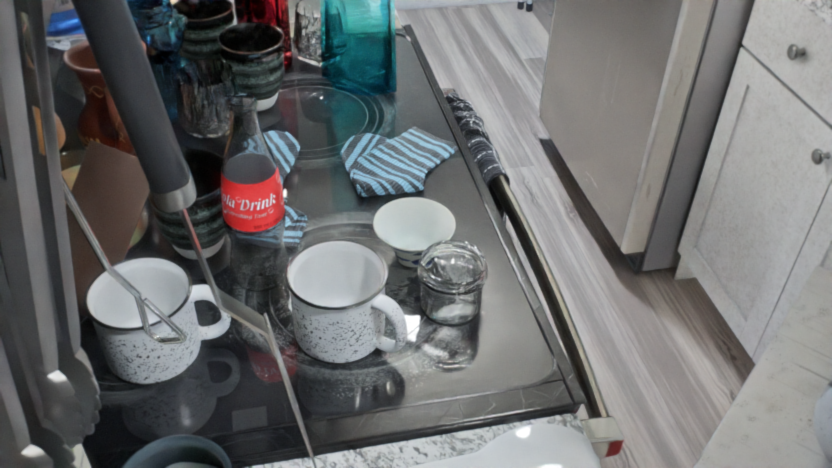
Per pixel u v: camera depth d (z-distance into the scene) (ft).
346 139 3.346
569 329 3.042
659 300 6.916
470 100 9.353
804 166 5.144
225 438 2.212
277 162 3.172
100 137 2.933
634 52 6.181
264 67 3.308
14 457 1.246
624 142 6.550
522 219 3.534
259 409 2.294
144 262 2.392
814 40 4.868
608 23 6.548
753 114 5.612
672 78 5.754
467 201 3.047
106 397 2.313
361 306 2.273
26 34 3.036
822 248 5.028
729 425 2.862
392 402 2.324
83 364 1.302
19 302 1.177
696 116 6.030
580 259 7.295
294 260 2.395
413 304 2.627
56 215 1.124
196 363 2.417
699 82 5.828
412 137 3.341
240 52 3.242
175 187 1.142
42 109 1.019
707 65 5.744
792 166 5.262
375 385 2.370
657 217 6.649
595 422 2.702
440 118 3.485
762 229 5.670
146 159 1.099
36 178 1.133
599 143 7.015
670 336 6.599
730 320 6.169
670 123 6.021
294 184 3.104
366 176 3.085
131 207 2.525
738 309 6.070
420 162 3.197
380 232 2.693
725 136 5.939
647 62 6.009
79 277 2.521
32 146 1.100
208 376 2.381
